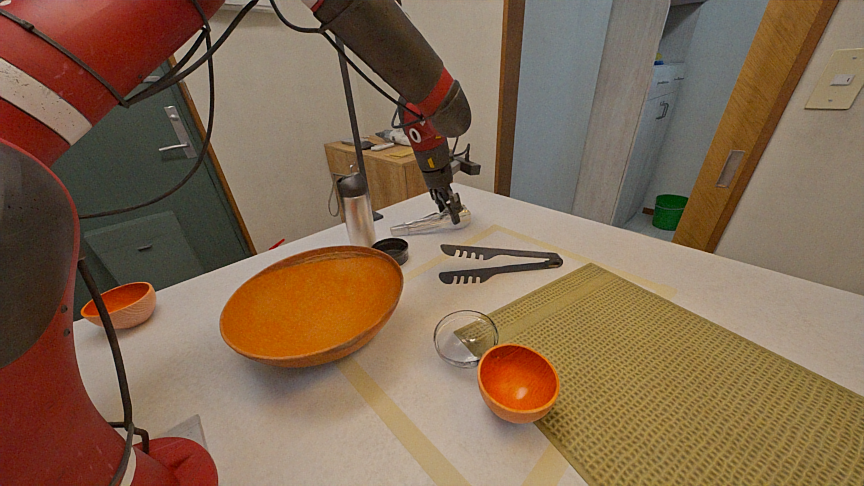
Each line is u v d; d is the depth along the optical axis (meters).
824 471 0.321
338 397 0.427
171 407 0.427
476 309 0.569
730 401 0.391
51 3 0.302
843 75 0.673
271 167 1.787
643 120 1.939
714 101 2.224
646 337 0.487
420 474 0.340
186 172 1.611
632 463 0.337
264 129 1.697
